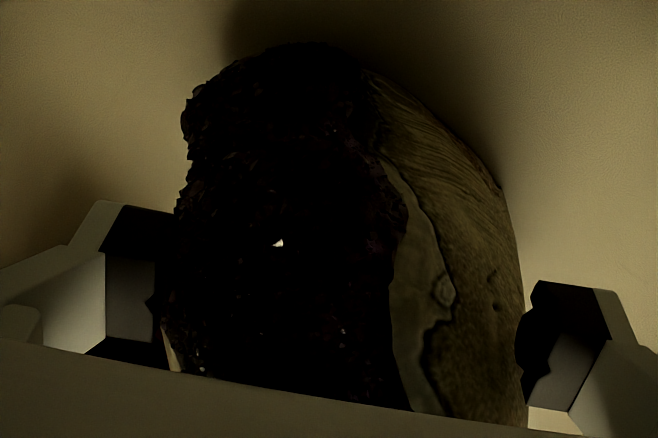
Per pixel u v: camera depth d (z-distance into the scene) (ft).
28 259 0.349
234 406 0.260
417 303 0.415
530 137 0.669
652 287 0.715
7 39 0.700
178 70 0.690
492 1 0.623
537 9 0.620
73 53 0.697
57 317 0.355
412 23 0.641
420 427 0.268
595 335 0.383
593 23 0.617
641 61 0.624
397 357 0.397
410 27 0.643
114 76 0.701
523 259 0.722
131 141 0.728
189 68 0.688
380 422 0.267
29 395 0.244
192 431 0.246
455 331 0.423
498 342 0.447
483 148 0.680
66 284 0.351
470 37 0.639
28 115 0.732
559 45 0.630
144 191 0.750
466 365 0.415
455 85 0.659
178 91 0.699
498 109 0.663
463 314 0.435
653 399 0.354
